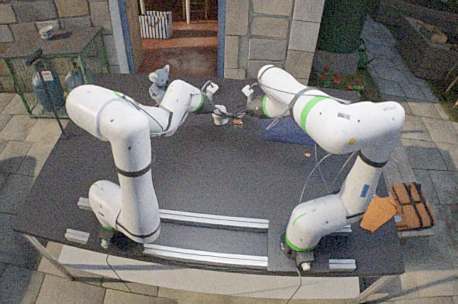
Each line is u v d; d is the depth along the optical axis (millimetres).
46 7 2373
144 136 742
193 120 1736
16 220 1214
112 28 2579
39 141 2586
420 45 3492
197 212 1325
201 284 1581
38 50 1244
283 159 1556
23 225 1201
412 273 1819
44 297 1616
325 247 1171
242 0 2338
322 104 782
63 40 2376
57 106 2882
